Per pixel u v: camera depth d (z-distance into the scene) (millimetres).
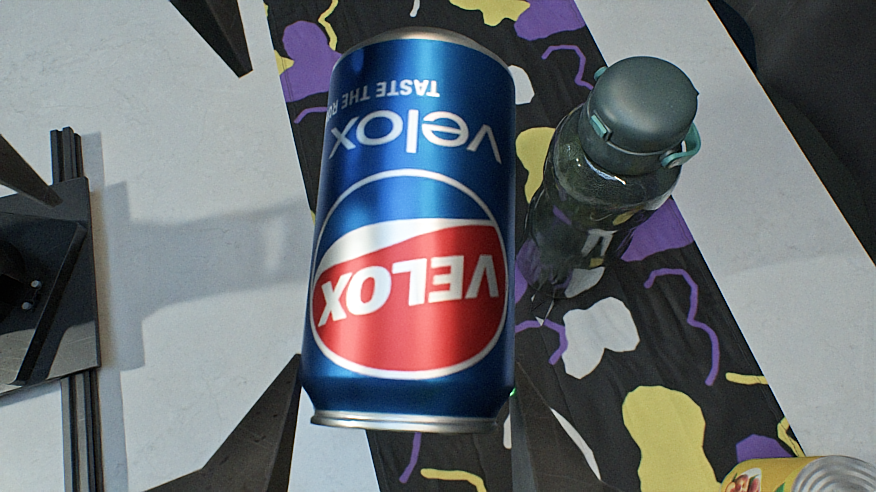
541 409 164
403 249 152
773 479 393
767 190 558
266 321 520
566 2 652
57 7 666
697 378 491
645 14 644
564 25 639
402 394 144
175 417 490
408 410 145
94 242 553
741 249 536
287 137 593
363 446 477
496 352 156
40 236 511
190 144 593
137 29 652
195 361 507
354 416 148
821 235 539
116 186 576
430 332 146
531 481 146
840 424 476
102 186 576
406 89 166
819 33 529
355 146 166
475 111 169
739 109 594
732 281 524
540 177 568
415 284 149
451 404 147
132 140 596
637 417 481
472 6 653
